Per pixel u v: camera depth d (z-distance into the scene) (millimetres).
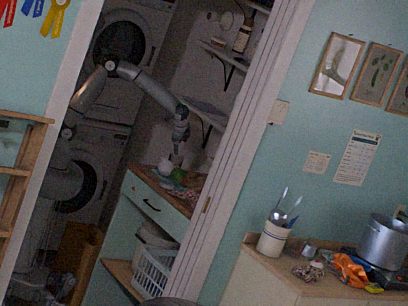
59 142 4656
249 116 4348
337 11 4372
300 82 4422
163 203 4785
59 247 5416
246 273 4586
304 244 4775
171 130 5689
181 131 4759
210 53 5505
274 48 4279
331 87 4533
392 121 4880
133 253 5293
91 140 5779
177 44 5750
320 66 4430
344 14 4403
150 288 4975
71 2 3615
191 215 4608
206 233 4479
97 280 5229
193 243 4531
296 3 4218
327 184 4799
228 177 4414
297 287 4305
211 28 5527
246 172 4440
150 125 5851
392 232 4768
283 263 4543
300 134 4556
